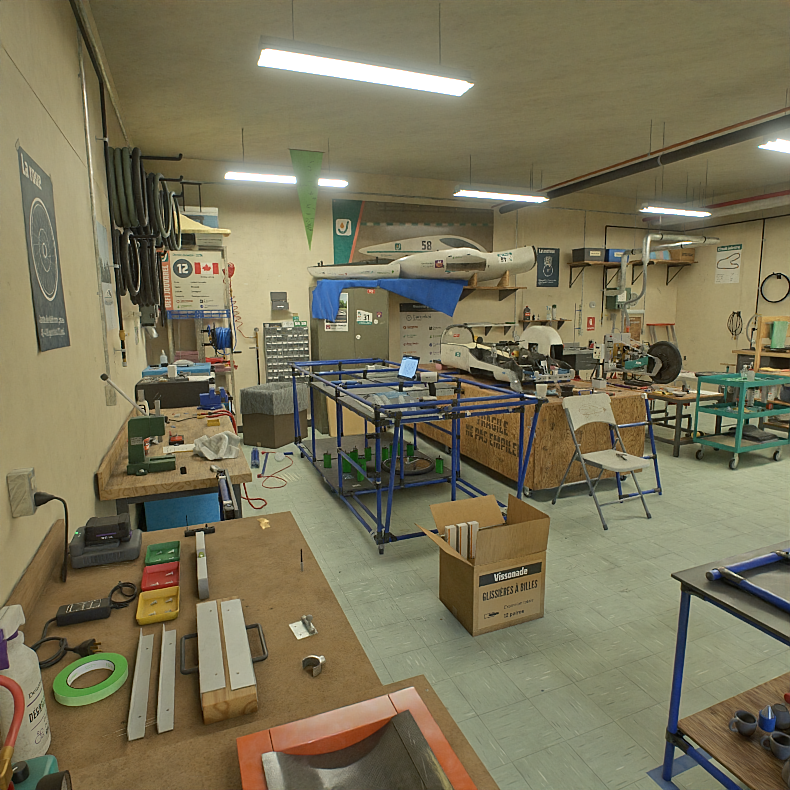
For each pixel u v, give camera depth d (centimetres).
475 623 245.0
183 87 406.0
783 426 534.5
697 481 459.4
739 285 803.8
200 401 395.6
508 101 444.2
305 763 69.0
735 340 816.6
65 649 104.4
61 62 207.7
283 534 162.0
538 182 736.0
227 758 74.2
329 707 84.0
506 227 764.9
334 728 72.8
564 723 192.7
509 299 784.5
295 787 64.3
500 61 370.7
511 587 249.8
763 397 551.8
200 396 395.0
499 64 375.4
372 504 416.6
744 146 568.0
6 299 127.4
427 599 278.7
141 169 348.2
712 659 226.0
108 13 300.4
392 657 232.0
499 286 723.8
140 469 240.4
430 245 723.6
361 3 297.2
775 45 344.1
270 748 69.4
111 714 88.8
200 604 116.1
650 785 165.9
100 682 94.1
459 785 63.5
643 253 600.3
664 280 894.7
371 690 87.8
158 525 348.4
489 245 757.0
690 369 896.1
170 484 227.9
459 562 253.2
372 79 300.2
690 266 881.3
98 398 244.2
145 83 396.7
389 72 289.0
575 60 369.2
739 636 241.4
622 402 430.2
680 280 901.6
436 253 654.1
